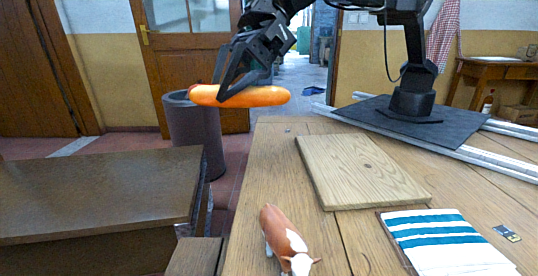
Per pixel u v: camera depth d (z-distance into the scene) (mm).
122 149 2293
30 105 2391
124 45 2277
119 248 1054
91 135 2585
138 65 2361
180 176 1081
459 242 343
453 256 322
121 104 2546
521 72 1970
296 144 664
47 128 2505
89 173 1110
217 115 1693
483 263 311
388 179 475
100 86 2459
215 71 339
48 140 2501
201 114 1558
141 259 1002
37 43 2118
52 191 986
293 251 260
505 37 2212
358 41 2244
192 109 1516
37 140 2504
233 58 270
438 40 2199
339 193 436
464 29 2187
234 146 2330
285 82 5098
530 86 2375
